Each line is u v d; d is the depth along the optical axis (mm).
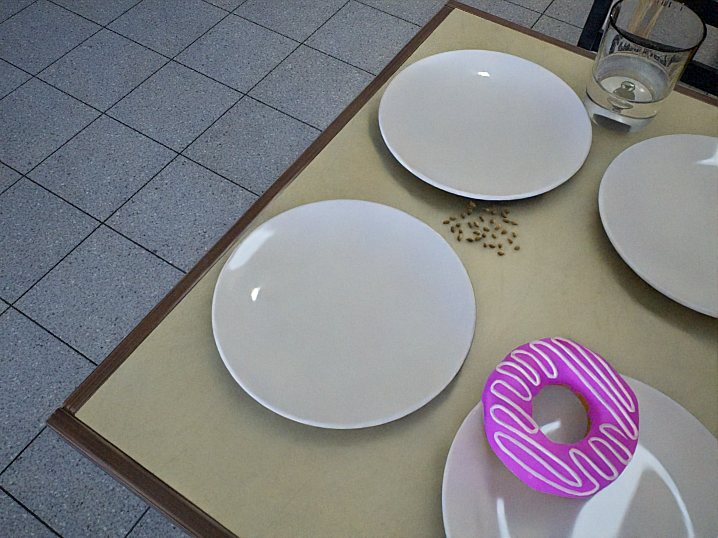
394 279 508
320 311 490
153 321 491
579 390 423
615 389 412
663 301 509
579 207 562
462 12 720
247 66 1805
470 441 426
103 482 1153
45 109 1693
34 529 1106
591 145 605
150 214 1500
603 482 394
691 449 428
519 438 397
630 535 402
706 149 585
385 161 589
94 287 1384
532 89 633
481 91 635
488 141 596
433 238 518
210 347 479
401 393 447
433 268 509
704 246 531
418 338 478
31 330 1323
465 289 490
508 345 484
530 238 542
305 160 589
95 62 1804
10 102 1706
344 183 573
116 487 1148
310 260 517
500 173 573
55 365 1280
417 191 569
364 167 584
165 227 1479
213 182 1559
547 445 395
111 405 452
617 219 538
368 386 454
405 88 626
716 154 583
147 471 429
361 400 446
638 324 497
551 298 509
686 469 424
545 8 1984
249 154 1614
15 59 1805
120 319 1341
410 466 432
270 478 426
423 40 692
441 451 438
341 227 532
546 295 510
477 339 487
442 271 505
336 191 568
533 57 677
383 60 1830
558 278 519
